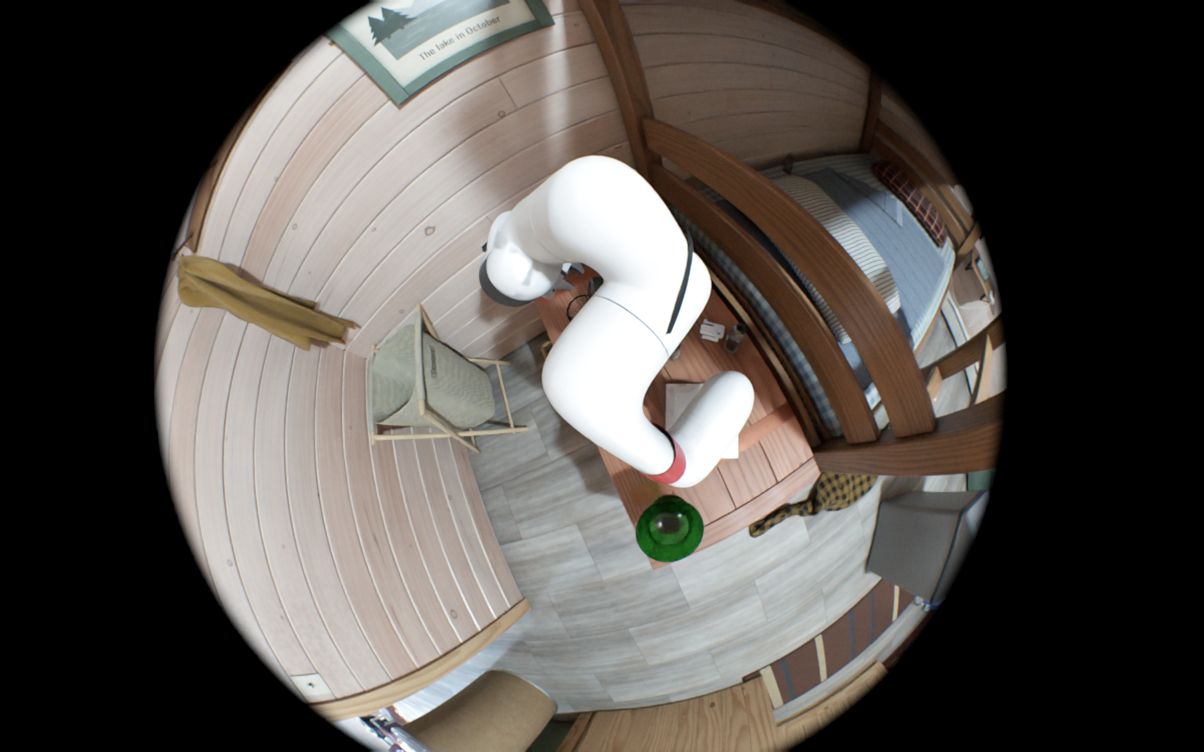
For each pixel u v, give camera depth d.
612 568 0.940
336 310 0.648
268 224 0.250
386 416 0.806
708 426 0.285
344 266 0.549
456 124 0.391
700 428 0.288
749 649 0.571
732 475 0.501
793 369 0.616
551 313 0.770
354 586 0.394
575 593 0.946
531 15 0.155
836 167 0.550
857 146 0.513
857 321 0.254
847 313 0.272
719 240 0.566
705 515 0.496
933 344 0.509
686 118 0.536
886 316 0.186
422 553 0.716
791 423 0.480
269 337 0.441
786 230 0.324
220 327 0.213
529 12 0.144
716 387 0.300
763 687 0.348
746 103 0.458
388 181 0.431
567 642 0.861
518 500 1.162
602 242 0.148
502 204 0.672
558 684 0.760
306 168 0.234
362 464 0.692
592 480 1.084
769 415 0.505
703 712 0.372
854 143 0.499
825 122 0.439
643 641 0.770
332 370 0.714
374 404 0.779
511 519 1.145
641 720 0.455
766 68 0.275
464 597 0.735
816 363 0.416
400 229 0.573
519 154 0.544
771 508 0.444
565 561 1.009
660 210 0.144
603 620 0.864
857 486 0.621
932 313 0.291
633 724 0.435
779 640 0.527
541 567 1.031
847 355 0.448
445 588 0.694
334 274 0.544
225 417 0.210
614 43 0.242
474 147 0.472
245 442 0.268
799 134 0.561
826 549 0.625
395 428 0.931
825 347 0.367
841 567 0.547
